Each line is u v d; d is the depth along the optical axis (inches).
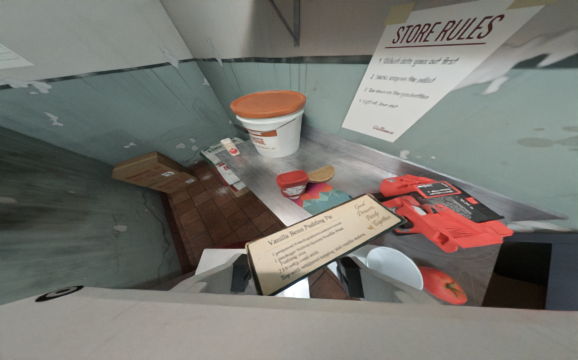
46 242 20.72
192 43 32.69
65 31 25.69
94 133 38.23
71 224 24.84
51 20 24.28
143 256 30.19
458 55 8.48
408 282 8.05
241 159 22.45
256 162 21.54
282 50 16.97
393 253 9.25
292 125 15.91
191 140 56.93
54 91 29.68
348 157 20.49
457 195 10.21
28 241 19.46
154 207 45.90
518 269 16.12
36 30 24.16
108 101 35.35
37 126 31.74
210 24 22.99
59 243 21.70
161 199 52.75
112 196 36.49
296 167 19.90
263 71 22.23
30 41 24.54
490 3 6.78
